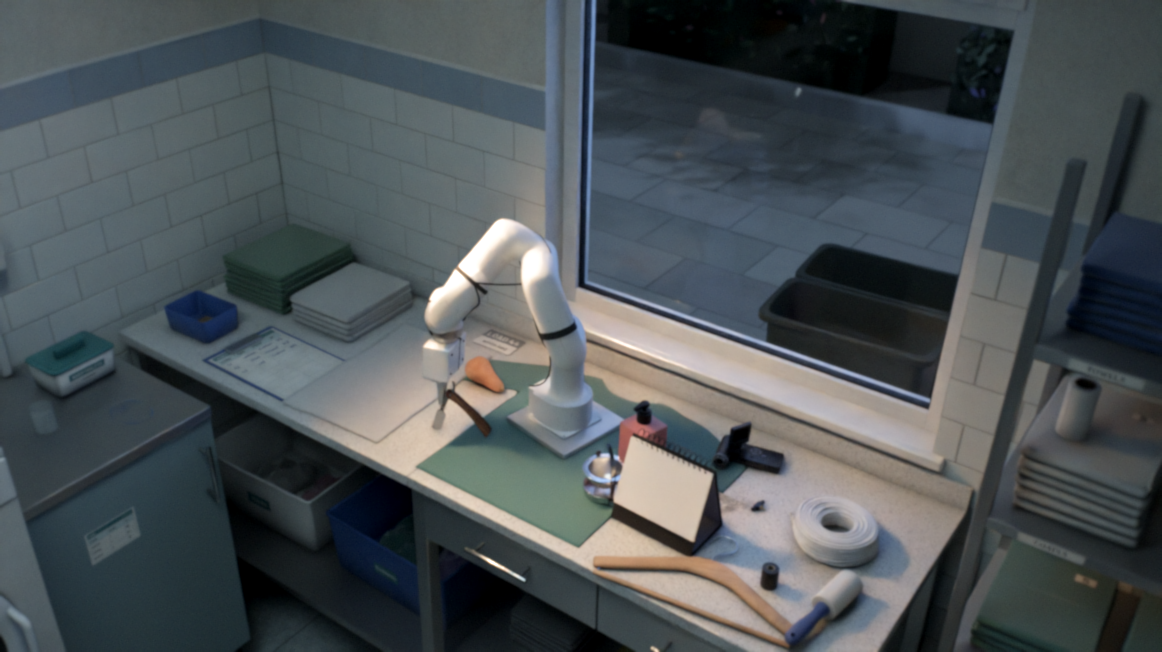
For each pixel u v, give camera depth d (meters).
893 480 2.461
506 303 2.989
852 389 2.534
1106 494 1.818
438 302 2.367
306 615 3.314
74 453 2.512
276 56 3.125
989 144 2.121
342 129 3.088
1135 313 1.700
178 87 2.953
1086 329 1.750
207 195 3.139
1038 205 2.037
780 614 2.096
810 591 2.168
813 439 2.544
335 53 2.976
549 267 2.300
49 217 2.761
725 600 2.142
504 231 2.337
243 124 3.165
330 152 3.160
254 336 2.939
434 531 2.527
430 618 2.702
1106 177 1.920
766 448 2.567
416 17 2.750
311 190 3.284
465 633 2.932
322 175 3.225
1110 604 2.103
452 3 2.662
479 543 2.441
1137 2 1.801
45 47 2.612
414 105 2.881
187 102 2.988
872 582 2.193
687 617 2.101
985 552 2.417
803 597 2.153
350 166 3.134
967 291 2.270
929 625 2.592
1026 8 1.979
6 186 2.641
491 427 2.616
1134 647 1.950
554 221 2.812
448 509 2.458
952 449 2.358
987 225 2.109
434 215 3.012
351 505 3.111
